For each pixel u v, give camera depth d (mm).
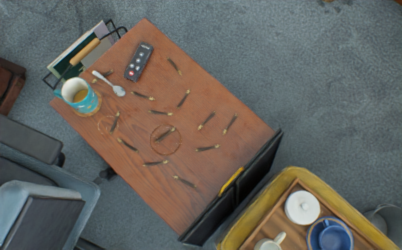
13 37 1718
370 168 1532
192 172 1038
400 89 1625
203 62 1672
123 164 1046
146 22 1169
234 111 1085
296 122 1590
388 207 1346
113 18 1739
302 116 1597
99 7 1756
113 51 1143
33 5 1763
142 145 1061
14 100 1621
